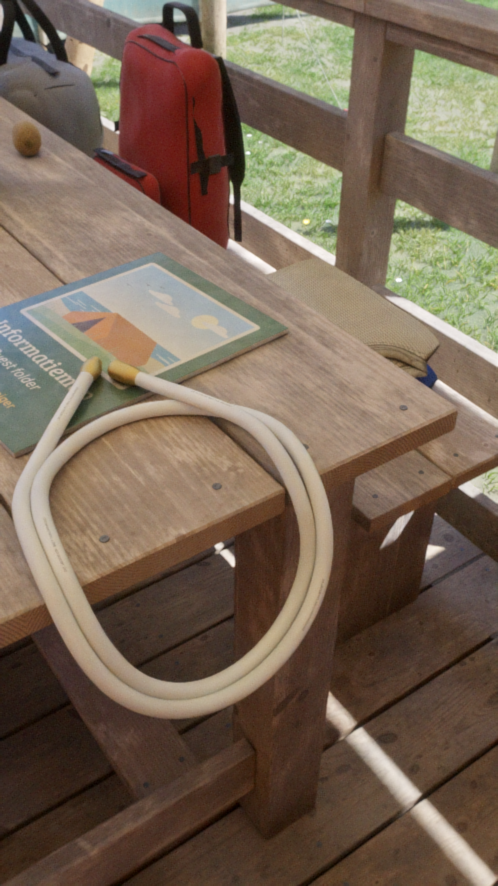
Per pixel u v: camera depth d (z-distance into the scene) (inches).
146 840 42.80
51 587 23.28
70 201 44.31
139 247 40.36
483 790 51.41
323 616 38.86
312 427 29.83
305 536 27.09
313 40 183.92
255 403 30.87
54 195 44.87
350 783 51.63
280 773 44.98
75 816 49.74
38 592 23.78
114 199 44.60
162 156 59.52
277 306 36.30
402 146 53.21
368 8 49.75
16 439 28.59
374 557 55.96
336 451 28.83
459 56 46.24
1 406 30.00
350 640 59.98
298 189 120.17
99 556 24.90
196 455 28.54
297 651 39.16
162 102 57.32
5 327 34.07
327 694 43.31
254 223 69.77
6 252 39.70
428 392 31.60
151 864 48.65
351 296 53.45
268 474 27.89
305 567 27.26
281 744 43.23
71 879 40.48
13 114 54.61
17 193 44.99
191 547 26.07
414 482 46.23
